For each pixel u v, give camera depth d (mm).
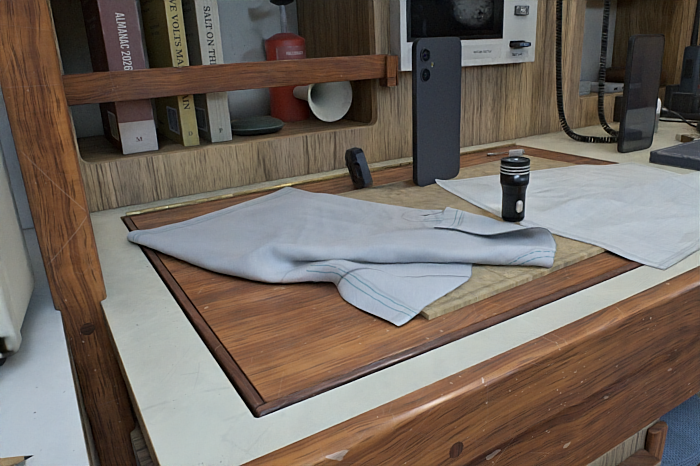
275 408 271
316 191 664
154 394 285
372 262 421
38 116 344
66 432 258
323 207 576
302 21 922
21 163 348
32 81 337
